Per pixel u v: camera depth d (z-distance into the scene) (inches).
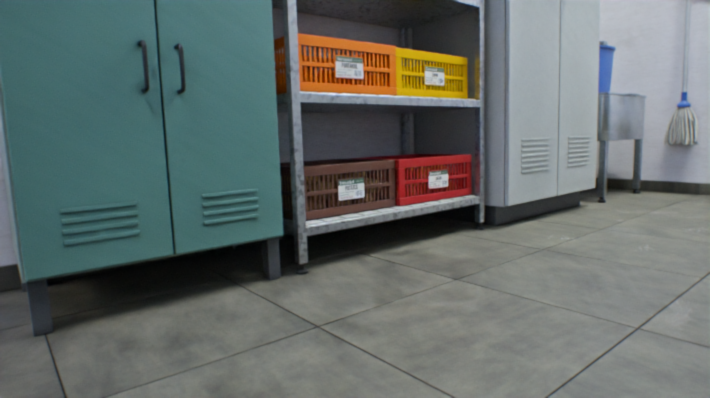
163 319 39.91
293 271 53.48
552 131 79.59
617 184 117.04
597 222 75.97
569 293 43.16
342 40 54.94
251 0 45.03
